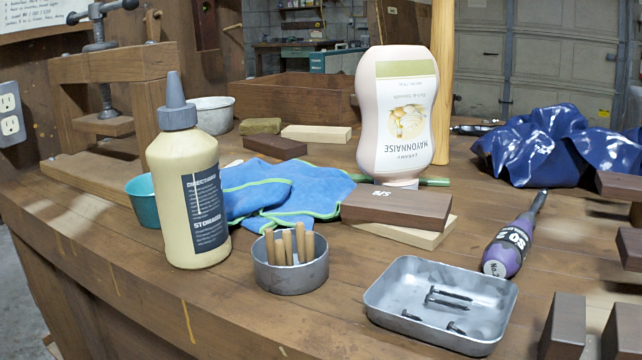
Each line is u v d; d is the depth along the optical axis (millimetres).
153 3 821
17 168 610
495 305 289
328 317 293
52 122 665
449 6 514
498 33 3997
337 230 420
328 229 422
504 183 521
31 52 597
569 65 3730
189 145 321
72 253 417
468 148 670
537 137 518
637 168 442
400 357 251
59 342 708
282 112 835
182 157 315
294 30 5214
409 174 455
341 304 307
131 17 779
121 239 406
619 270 313
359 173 574
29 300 1582
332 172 519
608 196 376
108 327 662
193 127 335
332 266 357
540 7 3682
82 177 526
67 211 473
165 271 351
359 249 383
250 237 410
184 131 326
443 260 358
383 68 405
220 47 1033
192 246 343
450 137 736
